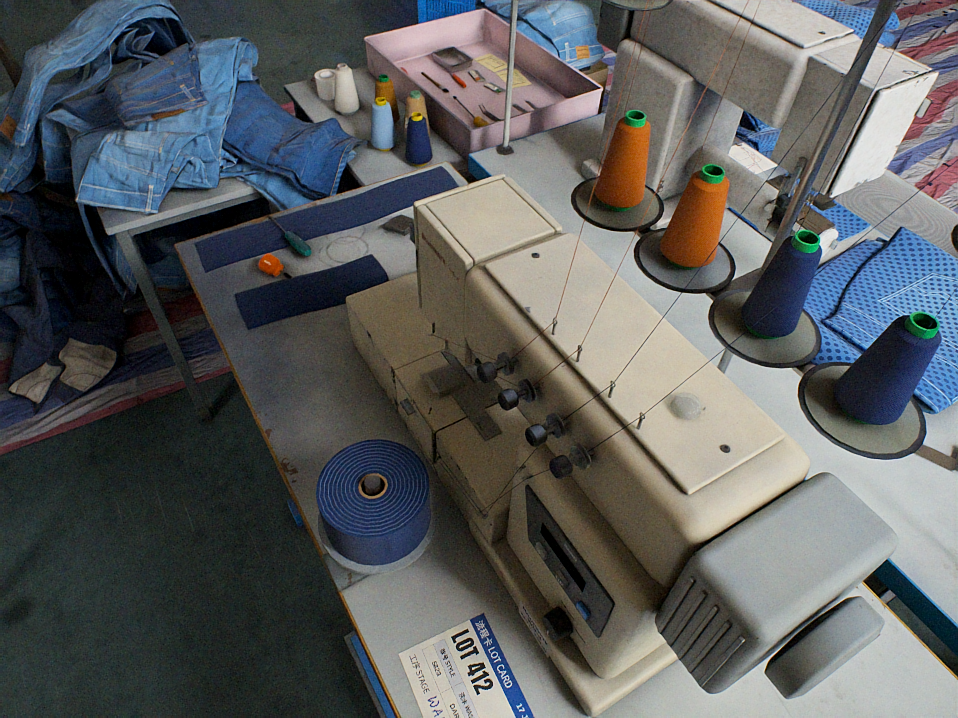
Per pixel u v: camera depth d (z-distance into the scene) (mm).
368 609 786
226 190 1441
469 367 894
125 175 1380
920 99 914
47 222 1848
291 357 1034
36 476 1745
